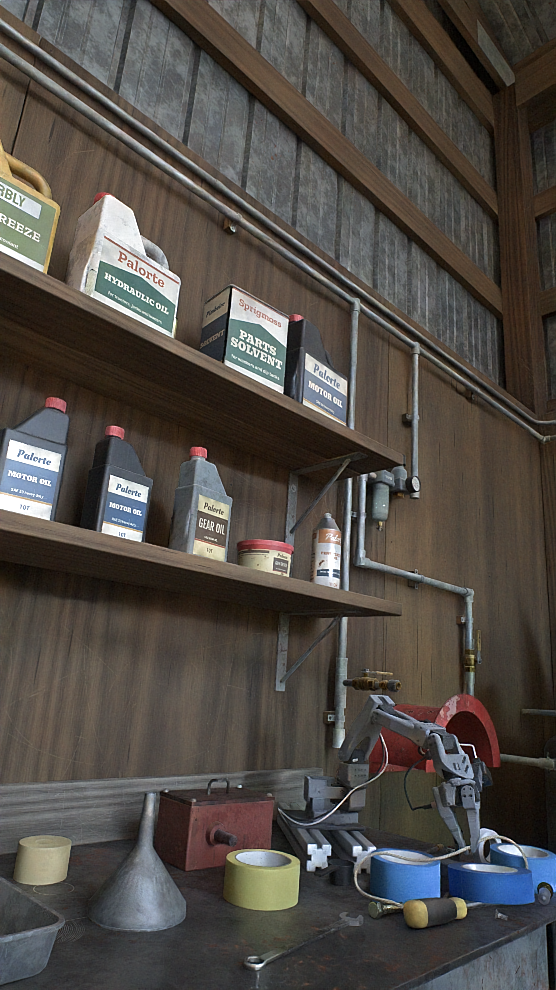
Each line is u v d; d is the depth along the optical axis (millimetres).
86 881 864
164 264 1230
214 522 1169
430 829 1763
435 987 750
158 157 1394
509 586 2351
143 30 1748
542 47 3492
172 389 1188
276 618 1477
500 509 2403
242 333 1293
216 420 1315
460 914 812
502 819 2045
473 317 2961
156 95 1743
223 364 1132
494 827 2003
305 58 2330
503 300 3129
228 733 1324
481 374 2481
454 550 2108
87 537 888
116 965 621
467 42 3255
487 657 2148
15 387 1118
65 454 994
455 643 2017
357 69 2574
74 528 876
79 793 1055
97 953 644
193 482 1156
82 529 885
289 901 820
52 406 1010
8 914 675
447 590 2035
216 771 1287
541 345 3038
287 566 1272
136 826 1118
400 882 874
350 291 1923
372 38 2710
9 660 1034
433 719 1585
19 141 1204
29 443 958
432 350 2229
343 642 1567
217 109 1914
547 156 3373
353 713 1614
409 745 1560
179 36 1848
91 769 1101
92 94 1327
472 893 866
